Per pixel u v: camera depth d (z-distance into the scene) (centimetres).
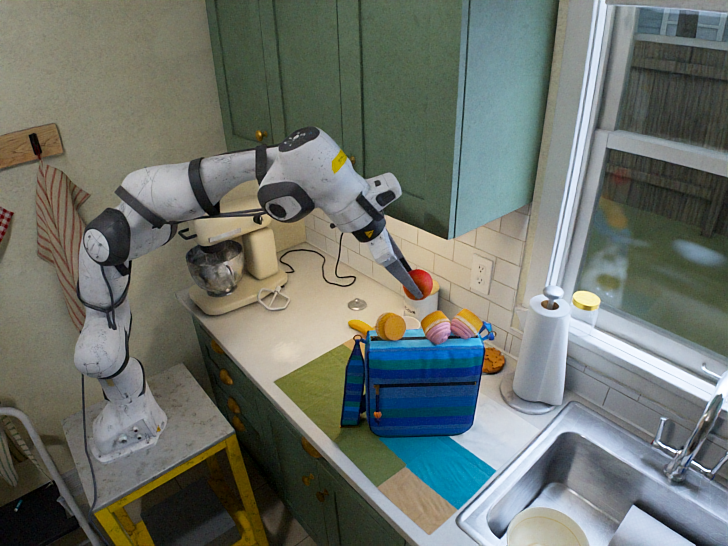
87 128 129.6
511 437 107.9
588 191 103.5
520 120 93.6
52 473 130.3
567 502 111.3
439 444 107.1
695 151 83.3
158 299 167.7
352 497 114.6
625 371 105.4
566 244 111.4
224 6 127.9
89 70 123.6
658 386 99.7
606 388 111.7
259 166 80.1
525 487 103.9
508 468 99.9
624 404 108.9
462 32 72.5
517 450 104.5
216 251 152.6
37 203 125.7
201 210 84.5
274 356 137.0
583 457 108.5
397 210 101.3
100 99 128.9
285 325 150.5
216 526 149.1
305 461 133.3
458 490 96.1
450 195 87.7
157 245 94.9
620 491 102.5
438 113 82.5
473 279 134.1
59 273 134.3
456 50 74.4
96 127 131.2
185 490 161.4
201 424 125.7
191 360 188.2
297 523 182.4
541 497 113.1
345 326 149.2
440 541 86.3
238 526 159.3
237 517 162.4
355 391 106.2
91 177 135.9
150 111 140.2
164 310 171.1
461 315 95.0
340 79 99.8
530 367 110.8
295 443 134.2
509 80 85.8
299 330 147.9
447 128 82.2
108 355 98.6
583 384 116.9
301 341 143.0
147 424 117.6
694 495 89.9
